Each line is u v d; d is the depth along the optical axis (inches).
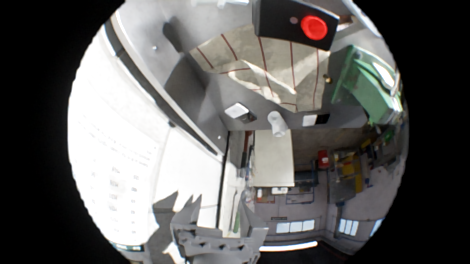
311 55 7.94
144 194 6.39
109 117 4.36
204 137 13.56
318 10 2.06
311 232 175.99
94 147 3.17
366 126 68.98
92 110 3.02
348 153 109.63
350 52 5.83
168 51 6.97
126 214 4.22
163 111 9.43
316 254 99.01
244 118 16.43
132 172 5.81
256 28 3.39
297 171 235.58
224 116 17.42
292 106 13.43
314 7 2.03
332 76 9.16
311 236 170.29
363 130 75.05
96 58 2.29
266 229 4.51
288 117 16.18
